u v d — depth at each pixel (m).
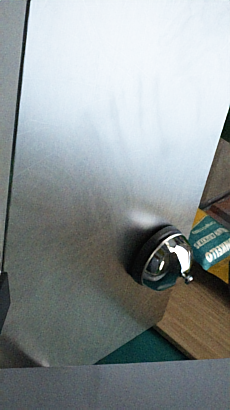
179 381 0.089
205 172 0.770
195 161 0.735
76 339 0.765
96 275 0.713
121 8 0.502
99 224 0.658
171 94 0.622
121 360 0.928
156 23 0.544
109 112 0.566
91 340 0.797
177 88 0.624
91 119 0.553
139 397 0.085
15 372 0.093
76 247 0.650
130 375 0.091
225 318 1.018
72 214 0.612
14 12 0.426
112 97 0.557
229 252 1.108
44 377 0.091
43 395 0.087
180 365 0.093
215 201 3.136
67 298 0.694
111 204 0.654
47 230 0.597
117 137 0.596
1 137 0.484
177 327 0.983
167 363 0.094
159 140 0.653
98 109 0.552
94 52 0.508
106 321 0.798
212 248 1.091
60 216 0.599
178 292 1.048
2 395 0.087
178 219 0.787
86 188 0.605
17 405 0.085
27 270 0.609
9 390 0.088
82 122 0.546
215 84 0.673
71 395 0.087
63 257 0.643
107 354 0.858
